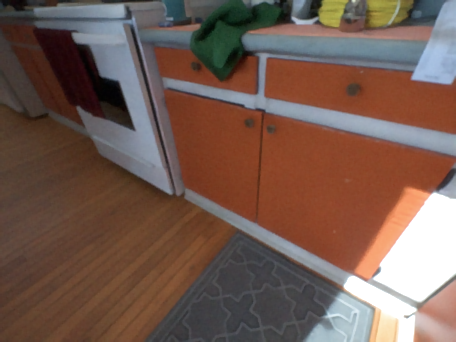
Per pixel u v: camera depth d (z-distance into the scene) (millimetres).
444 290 600
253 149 776
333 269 869
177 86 866
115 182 1427
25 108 2217
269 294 847
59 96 1860
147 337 751
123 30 731
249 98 698
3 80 2008
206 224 1132
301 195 755
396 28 508
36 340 760
